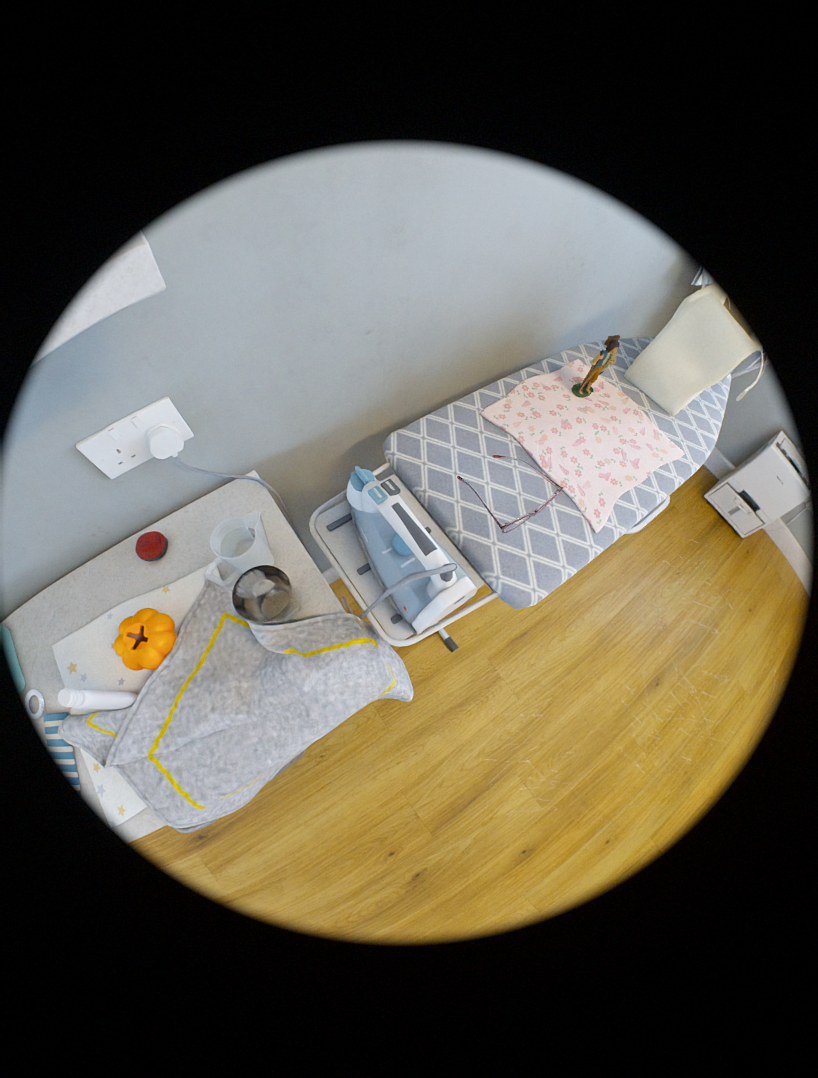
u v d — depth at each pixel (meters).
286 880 1.038
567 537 0.609
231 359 0.489
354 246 0.451
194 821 0.461
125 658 0.478
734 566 1.578
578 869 1.070
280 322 0.487
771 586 1.541
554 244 0.646
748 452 1.581
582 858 1.088
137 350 0.397
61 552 0.554
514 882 1.057
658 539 1.619
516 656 1.383
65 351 0.336
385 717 1.278
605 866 1.069
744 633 1.441
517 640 1.408
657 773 1.209
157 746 0.460
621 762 1.228
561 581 0.580
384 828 1.127
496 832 1.130
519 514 0.623
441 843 1.112
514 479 0.653
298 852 1.081
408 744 1.243
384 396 0.757
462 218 0.498
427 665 1.358
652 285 1.006
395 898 1.031
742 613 1.481
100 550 0.612
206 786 0.453
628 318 1.112
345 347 0.593
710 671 1.371
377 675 0.525
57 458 0.431
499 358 0.888
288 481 0.799
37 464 0.414
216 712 0.476
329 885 1.040
